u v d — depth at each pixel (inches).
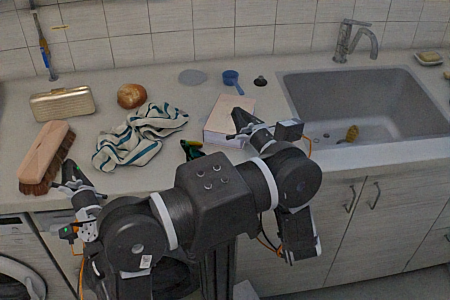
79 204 33.56
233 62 59.27
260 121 41.56
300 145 46.66
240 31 57.32
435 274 72.89
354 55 61.13
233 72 55.57
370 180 47.75
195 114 50.66
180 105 51.97
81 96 48.40
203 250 27.74
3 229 45.60
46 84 55.79
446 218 57.83
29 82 56.28
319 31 58.97
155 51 57.66
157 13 53.55
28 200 40.69
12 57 54.40
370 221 54.45
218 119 46.62
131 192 41.64
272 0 54.50
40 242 48.74
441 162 45.75
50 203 41.06
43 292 55.12
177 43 57.27
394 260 64.82
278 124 36.14
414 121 58.21
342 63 59.32
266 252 55.99
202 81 55.52
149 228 24.67
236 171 26.91
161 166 44.30
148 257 25.50
